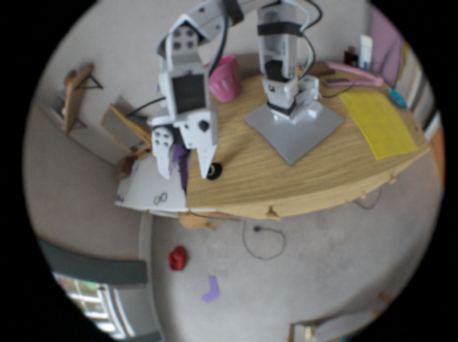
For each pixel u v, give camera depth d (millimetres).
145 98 486
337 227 703
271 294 634
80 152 662
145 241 1222
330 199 353
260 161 246
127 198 667
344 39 195
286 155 218
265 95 335
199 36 68
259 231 956
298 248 766
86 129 539
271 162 235
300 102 208
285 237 851
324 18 153
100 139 682
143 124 640
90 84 281
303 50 309
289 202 293
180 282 918
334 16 122
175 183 525
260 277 752
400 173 495
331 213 777
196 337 413
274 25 90
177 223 1293
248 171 246
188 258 1032
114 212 971
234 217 1096
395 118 127
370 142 157
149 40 247
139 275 852
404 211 336
